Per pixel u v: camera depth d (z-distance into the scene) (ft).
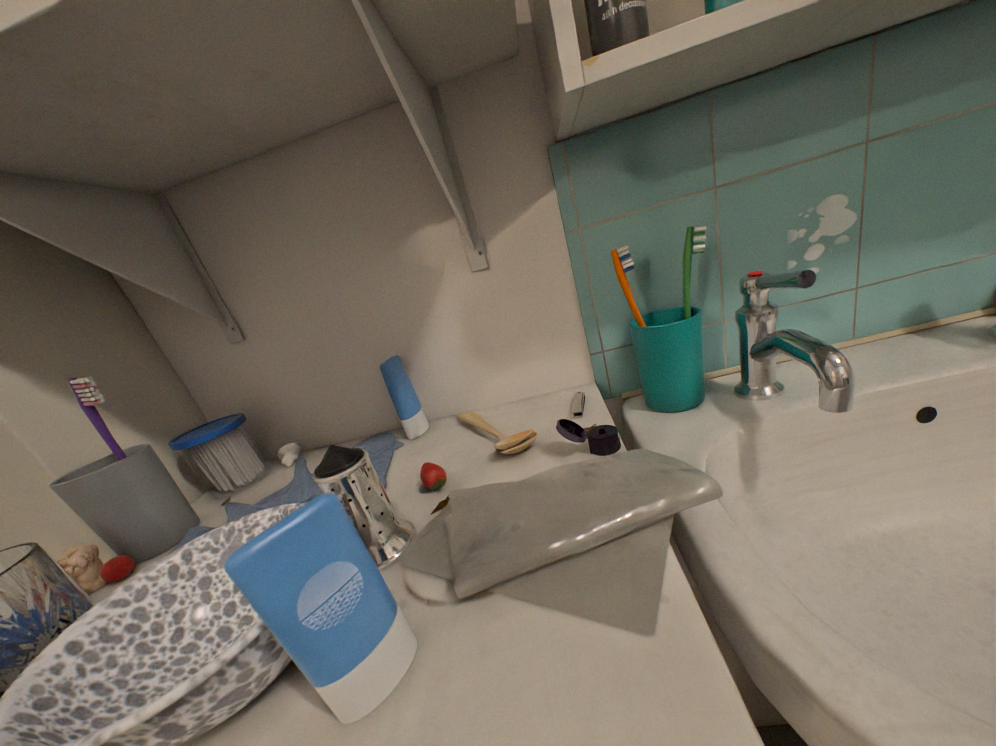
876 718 0.490
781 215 1.316
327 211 1.410
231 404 1.760
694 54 0.880
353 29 0.867
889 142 1.218
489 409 1.654
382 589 0.602
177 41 0.756
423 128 1.010
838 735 0.517
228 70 0.879
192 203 1.423
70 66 0.739
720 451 1.158
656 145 1.254
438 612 0.721
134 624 0.740
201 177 1.386
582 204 1.334
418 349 1.606
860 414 1.198
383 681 0.589
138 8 0.662
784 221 1.323
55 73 0.745
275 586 0.485
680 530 0.912
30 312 1.272
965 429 1.183
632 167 1.282
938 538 1.144
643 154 1.266
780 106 1.196
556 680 0.550
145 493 1.215
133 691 0.675
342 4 0.787
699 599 2.102
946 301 1.399
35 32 0.650
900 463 1.227
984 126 1.189
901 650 0.917
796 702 0.576
